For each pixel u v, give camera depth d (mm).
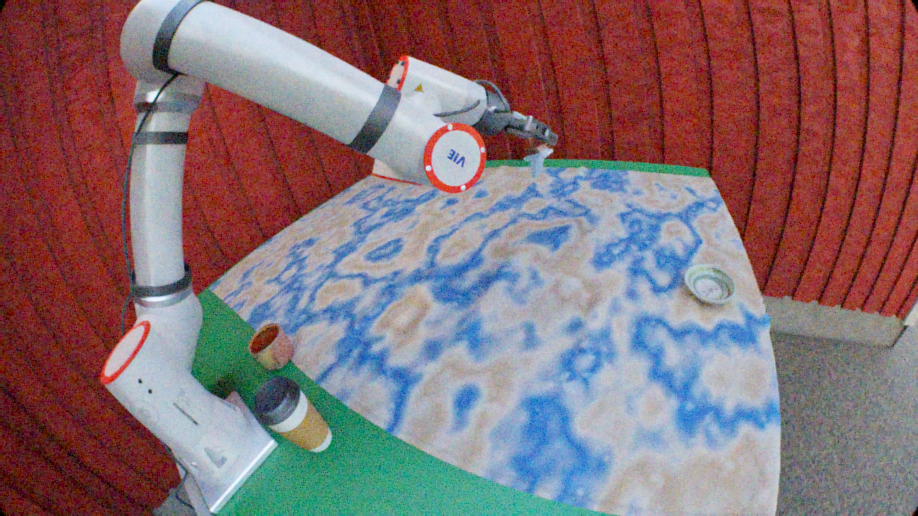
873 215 328
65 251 356
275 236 1063
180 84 218
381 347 459
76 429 286
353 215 1004
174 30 121
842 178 419
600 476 229
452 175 331
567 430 285
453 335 449
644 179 759
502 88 1142
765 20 374
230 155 918
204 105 778
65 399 284
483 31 1008
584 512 203
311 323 539
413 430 328
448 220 788
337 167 1368
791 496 318
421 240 729
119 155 522
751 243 851
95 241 484
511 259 572
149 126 211
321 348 483
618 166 877
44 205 252
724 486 157
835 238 530
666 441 232
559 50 912
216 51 160
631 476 216
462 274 577
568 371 349
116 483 375
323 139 1271
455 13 998
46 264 275
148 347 209
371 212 981
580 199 730
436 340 450
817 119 418
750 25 438
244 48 173
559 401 319
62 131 260
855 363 448
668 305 385
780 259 777
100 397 444
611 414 284
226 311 668
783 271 784
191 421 237
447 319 483
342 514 239
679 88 752
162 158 243
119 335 569
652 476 207
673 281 420
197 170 813
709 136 788
